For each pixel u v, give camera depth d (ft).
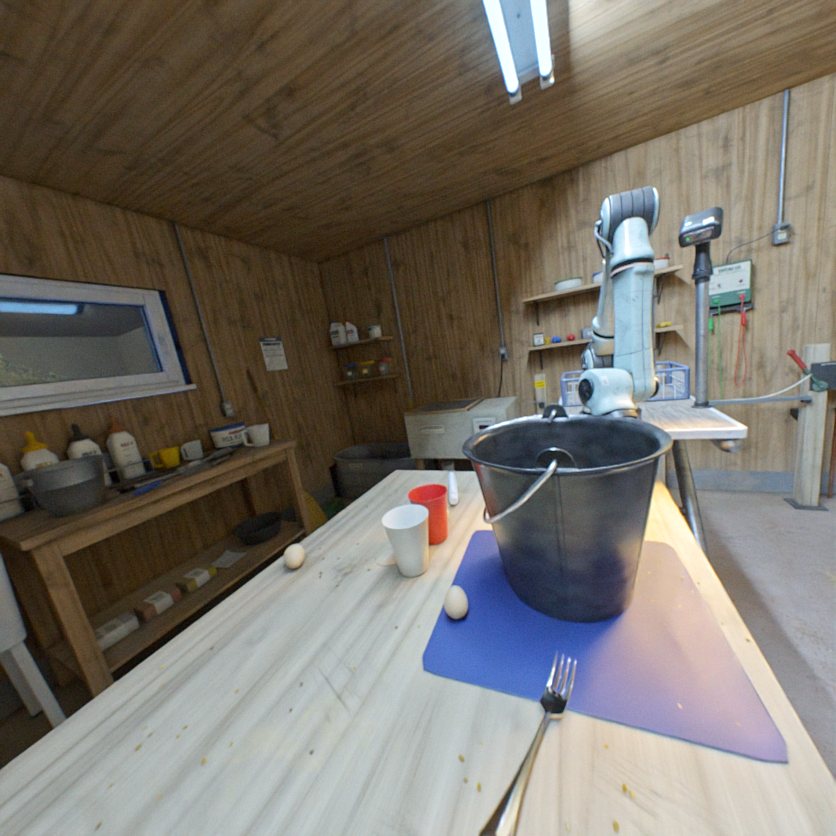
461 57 4.073
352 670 1.504
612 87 4.980
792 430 6.733
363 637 1.678
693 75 4.995
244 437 6.649
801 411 6.216
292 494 7.184
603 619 1.542
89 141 4.463
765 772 0.969
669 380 4.508
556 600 1.550
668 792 0.959
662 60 4.613
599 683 1.277
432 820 0.977
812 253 6.027
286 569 2.384
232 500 7.689
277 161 5.470
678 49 4.467
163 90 3.892
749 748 1.022
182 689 1.543
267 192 6.318
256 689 1.485
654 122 6.021
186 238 7.101
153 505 4.775
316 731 1.271
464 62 4.150
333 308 10.905
